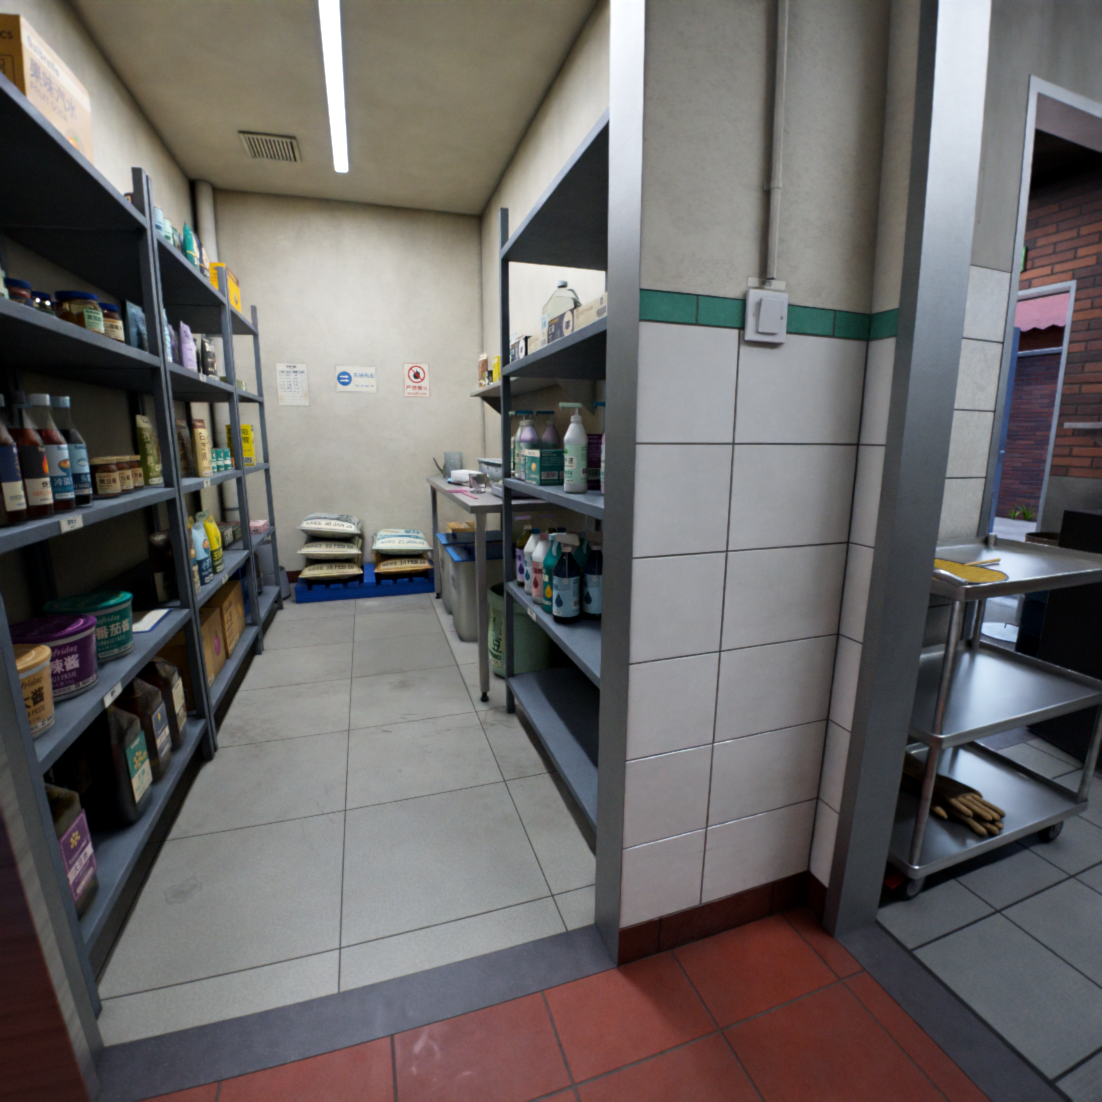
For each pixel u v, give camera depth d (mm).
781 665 1136
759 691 1131
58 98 1258
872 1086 911
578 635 1567
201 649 1879
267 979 1114
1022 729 2090
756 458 1020
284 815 1629
